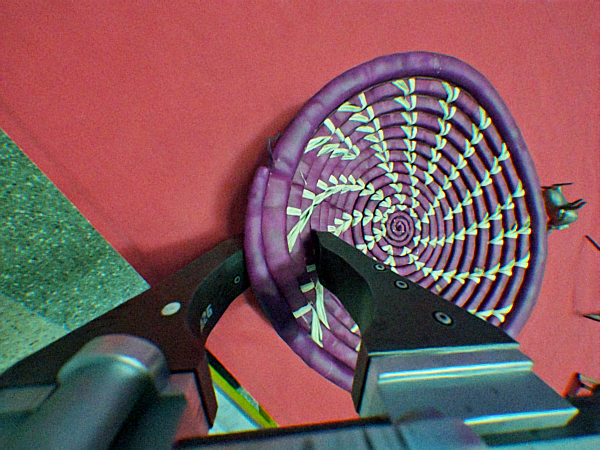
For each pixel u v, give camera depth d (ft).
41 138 0.353
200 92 0.433
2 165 2.087
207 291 0.241
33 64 0.348
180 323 0.173
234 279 0.303
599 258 1.048
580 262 0.984
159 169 0.410
